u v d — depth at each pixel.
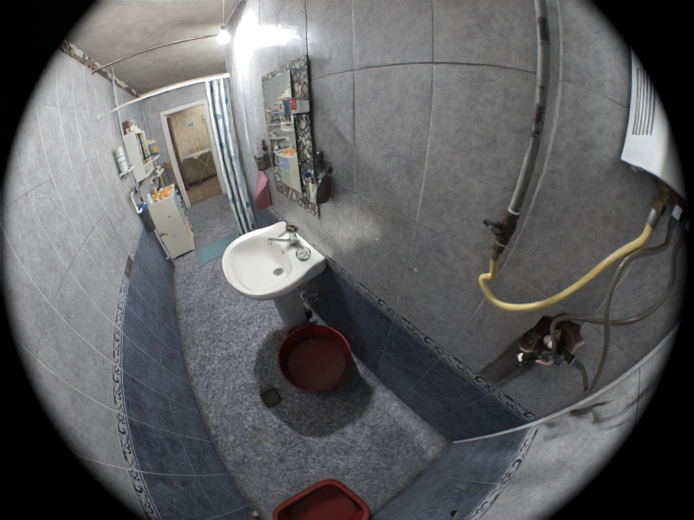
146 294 1.191
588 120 0.144
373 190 0.635
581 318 0.219
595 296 0.208
